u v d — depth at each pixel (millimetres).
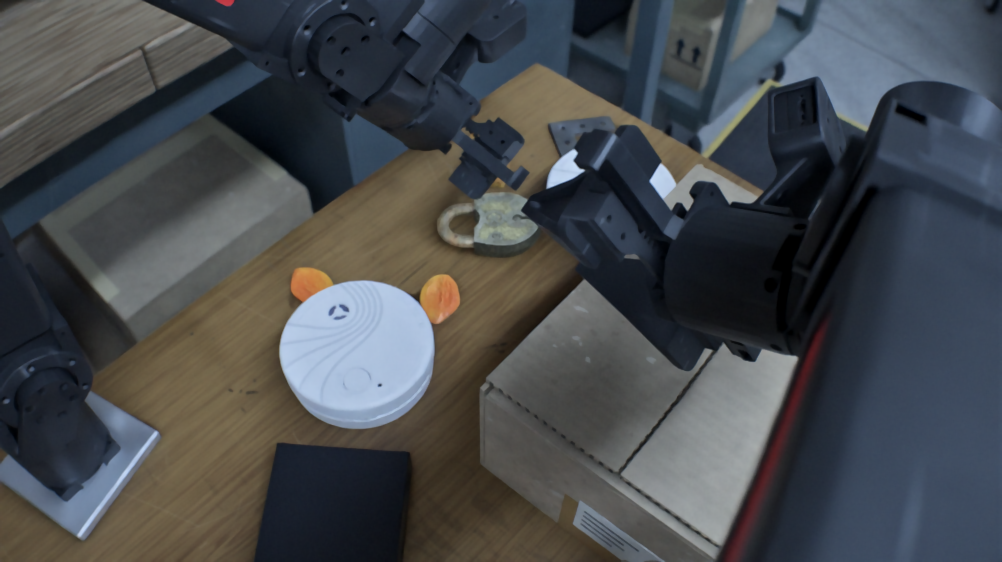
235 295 592
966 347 127
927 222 162
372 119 494
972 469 103
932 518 94
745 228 306
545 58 1379
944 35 2175
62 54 487
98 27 498
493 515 488
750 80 1638
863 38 2129
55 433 415
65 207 1136
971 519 95
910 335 126
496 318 585
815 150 322
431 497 495
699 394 423
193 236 1104
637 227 324
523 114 732
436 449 517
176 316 578
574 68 1972
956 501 97
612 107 742
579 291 466
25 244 1343
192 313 580
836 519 92
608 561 468
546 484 453
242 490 492
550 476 441
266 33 378
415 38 458
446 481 502
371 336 529
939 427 109
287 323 536
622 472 394
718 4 1588
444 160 690
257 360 556
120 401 529
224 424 522
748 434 408
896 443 105
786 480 103
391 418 522
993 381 120
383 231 636
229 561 461
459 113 551
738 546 117
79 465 457
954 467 102
